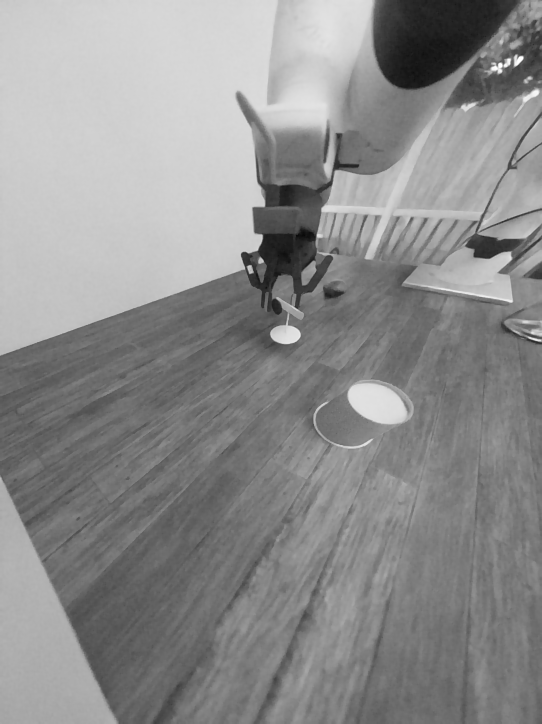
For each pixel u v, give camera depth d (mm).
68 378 327
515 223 432
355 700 122
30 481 214
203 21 323
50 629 136
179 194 439
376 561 166
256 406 283
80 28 252
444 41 115
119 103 308
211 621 144
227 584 158
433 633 139
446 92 150
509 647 135
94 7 251
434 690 124
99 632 141
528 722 116
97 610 149
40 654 123
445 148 2558
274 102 173
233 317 470
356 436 195
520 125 2173
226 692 124
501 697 122
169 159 392
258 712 119
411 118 164
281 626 142
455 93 2268
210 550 172
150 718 118
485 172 2531
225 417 270
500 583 156
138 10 275
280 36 151
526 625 142
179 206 453
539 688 124
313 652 134
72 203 331
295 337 339
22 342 386
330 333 416
